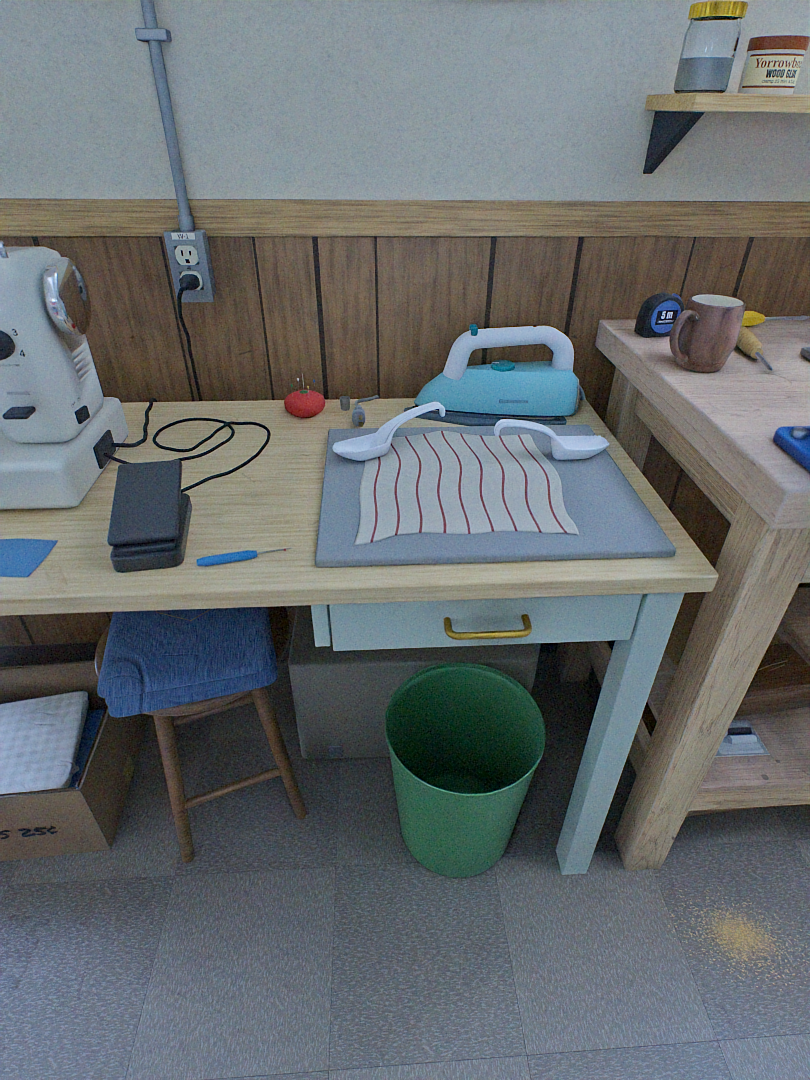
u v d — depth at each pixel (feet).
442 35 2.921
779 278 3.666
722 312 2.807
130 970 3.390
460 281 3.562
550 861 3.905
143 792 4.266
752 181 3.363
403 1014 3.239
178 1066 3.055
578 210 3.376
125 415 3.533
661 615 2.584
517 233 3.423
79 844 3.863
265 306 3.574
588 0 2.880
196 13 2.820
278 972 3.390
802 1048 3.139
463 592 2.350
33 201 3.190
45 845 3.834
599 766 3.186
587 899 3.720
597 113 3.139
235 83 2.976
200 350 3.697
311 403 3.456
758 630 2.673
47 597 2.242
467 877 3.819
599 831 3.560
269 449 3.204
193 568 2.379
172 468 2.558
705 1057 3.105
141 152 3.113
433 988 3.336
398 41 2.923
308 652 4.032
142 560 2.332
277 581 2.320
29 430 2.607
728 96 2.656
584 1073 3.049
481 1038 3.159
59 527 2.598
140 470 2.539
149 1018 3.214
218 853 3.925
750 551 2.482
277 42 2.897
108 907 3.655
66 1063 3.059
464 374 3.427
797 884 3.804
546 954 3.476
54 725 4.155
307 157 3.170
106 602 2.269
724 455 2.447
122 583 2.301
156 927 3.569
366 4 2.839
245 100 3.017
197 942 3.507
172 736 3.377
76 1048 3.108
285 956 3.454
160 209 3.247
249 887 3.757
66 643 4.979
